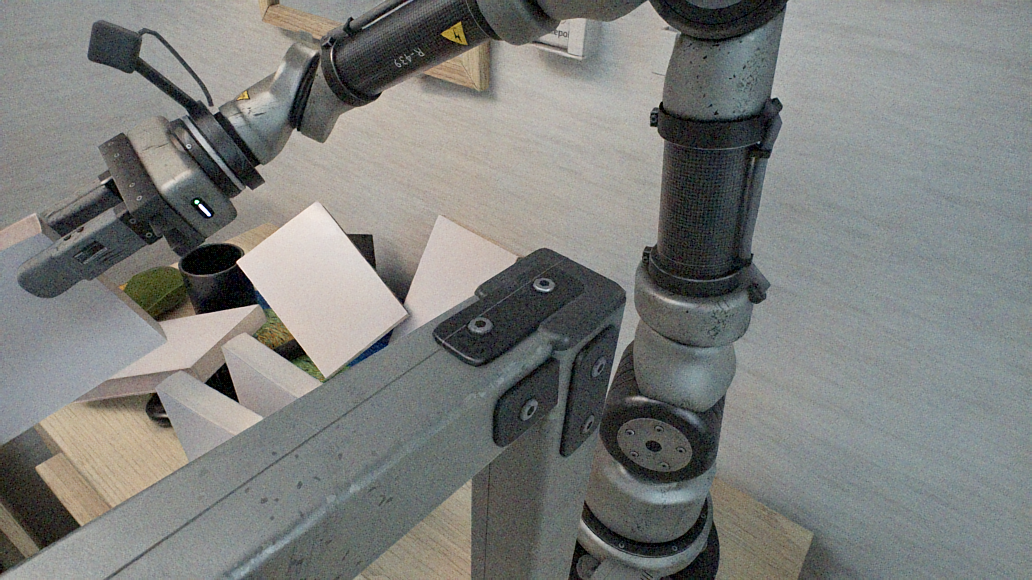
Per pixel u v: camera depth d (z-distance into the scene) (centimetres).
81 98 101.5
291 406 12.4
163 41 38.4
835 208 46.8
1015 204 39.8
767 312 54.7
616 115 54.7
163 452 65.5
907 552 57.6
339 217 92.8
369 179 83.2
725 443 65.3
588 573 51.3
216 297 77.1
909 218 44.0
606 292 15.7
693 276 35.6
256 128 41.9
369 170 82.2
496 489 19.7
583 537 49.9
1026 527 49.5
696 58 28.9
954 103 39.3
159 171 39.2
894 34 39.5
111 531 10.1
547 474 17.5
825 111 44.0
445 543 58.5
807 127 45.3
